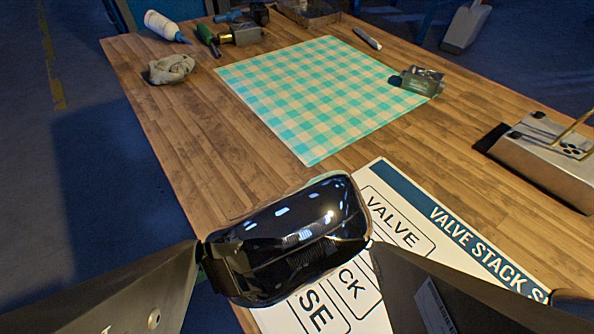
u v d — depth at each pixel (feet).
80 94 6.368
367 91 1.847
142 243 3.922
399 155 1.442
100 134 5.458
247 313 0.910
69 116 5.812
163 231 4.060
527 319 0.164
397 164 1.397
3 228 4.017
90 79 6.817
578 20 10.750
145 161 5.001
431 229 1.138
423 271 0.265
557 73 7.746
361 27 2.614
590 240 1.133
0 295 3.403
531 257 1.075
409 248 1.078
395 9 10.991
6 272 3.593
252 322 0.893
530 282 1.001
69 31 8.682
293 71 2.000
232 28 2.194
